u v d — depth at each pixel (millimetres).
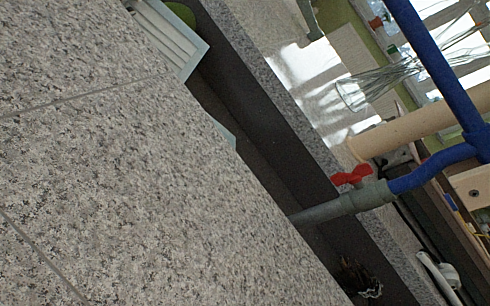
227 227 277
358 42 4626
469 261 882
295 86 636
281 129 614
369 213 633
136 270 194
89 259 177
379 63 4776
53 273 160
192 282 221
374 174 784
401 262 654
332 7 4660
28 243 158
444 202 795
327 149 607
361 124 970
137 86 276
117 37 288
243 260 272
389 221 680
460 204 1270
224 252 259
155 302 194
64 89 218
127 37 299
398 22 385
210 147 315
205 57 599
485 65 4652
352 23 4673
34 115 193
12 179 167
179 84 327
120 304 178
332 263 646
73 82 227
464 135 411
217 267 245
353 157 711
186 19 527
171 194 246
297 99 605
